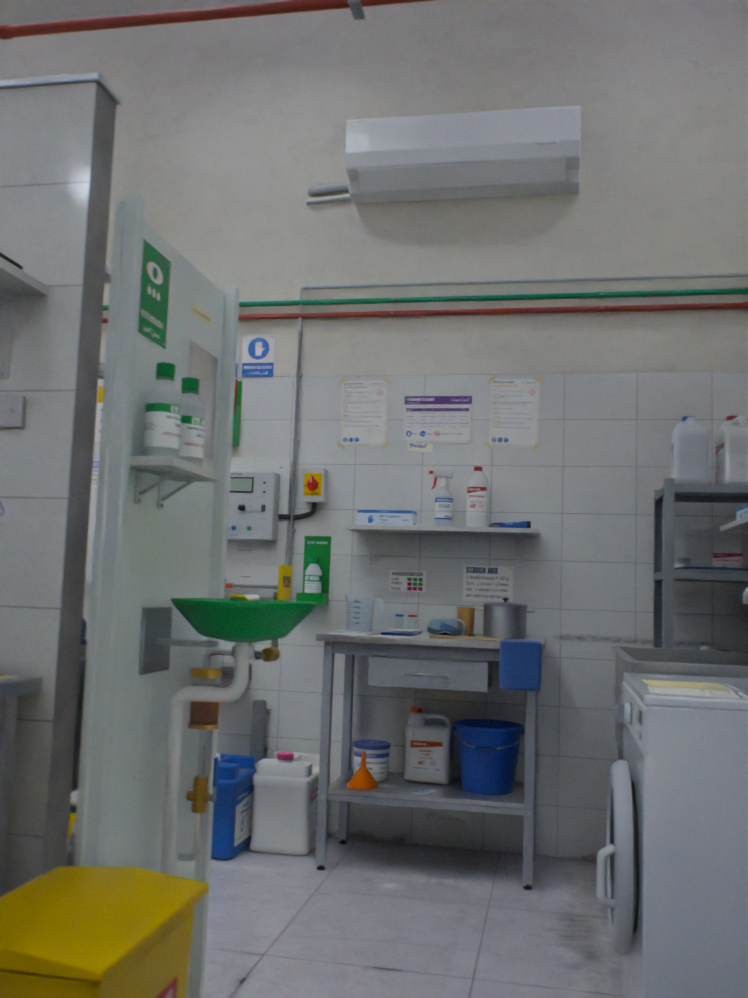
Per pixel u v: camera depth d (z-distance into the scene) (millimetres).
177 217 4311
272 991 2385
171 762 1924
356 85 4210
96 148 1744
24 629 1654
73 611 1687
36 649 1645
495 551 3875
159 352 1978
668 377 3815
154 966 1326
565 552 3821
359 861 3549
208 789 2232
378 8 4228
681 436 3407
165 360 2008
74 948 1196
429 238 4070
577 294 3879
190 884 1478
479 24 4128
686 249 3854
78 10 4430
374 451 4018
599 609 3772
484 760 3433
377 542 3974
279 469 4060
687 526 3740
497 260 4002
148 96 4406
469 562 3891
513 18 4101
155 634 1962
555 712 3763
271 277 4192
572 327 3911
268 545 4034
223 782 3528
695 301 3825
